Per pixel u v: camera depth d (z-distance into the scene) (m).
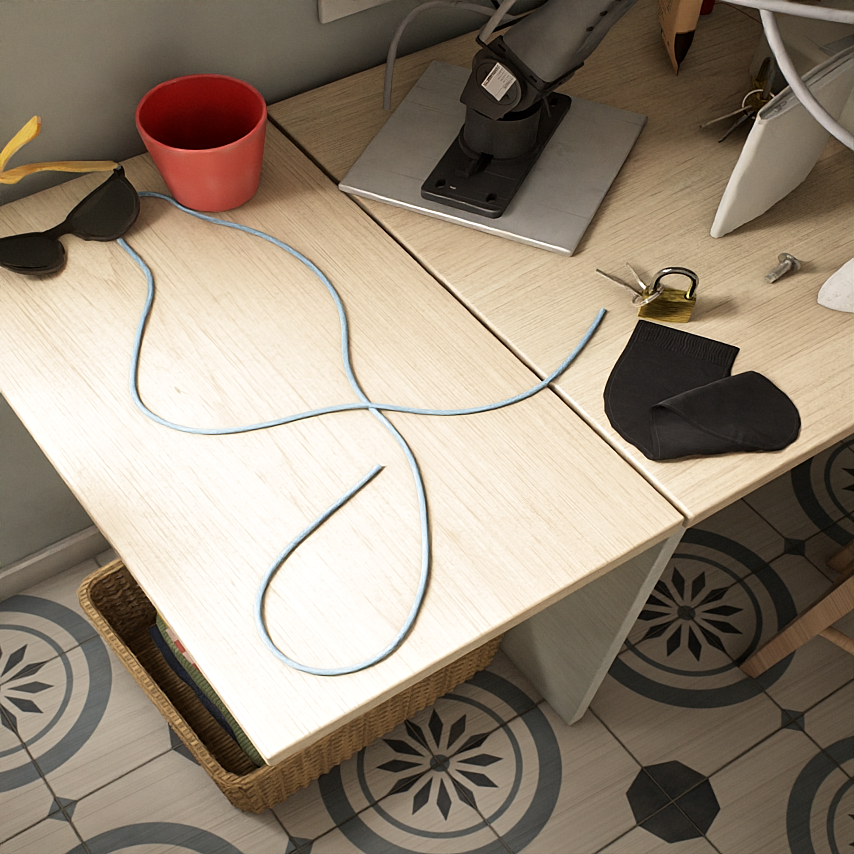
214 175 0.989
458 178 1.055
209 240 1.026
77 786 1.460
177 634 0.809
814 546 1.700
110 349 0.951
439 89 1.143
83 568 1.639
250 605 0.821
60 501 1.511
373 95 1.147
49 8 0.936
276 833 1.434
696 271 1.022
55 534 1.568
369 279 1.004
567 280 1.011
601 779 1.487
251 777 1.280
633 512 0.874
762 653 1.521
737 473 0.898
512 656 1.562
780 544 1.700
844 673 1.584
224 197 1.024
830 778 1.498
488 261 1.021
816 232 1.055
